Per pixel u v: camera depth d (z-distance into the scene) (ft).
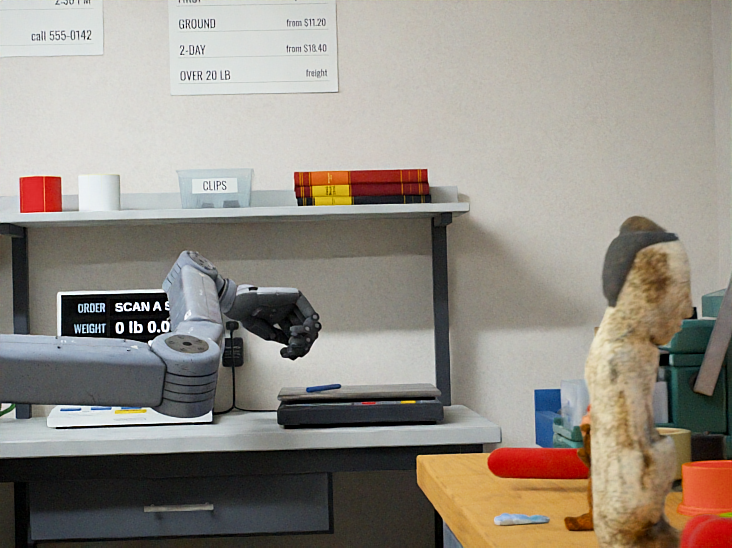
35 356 8.147
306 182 10.863
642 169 11.727
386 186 10.872
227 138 11.593
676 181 11.737
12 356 8.108
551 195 11.693
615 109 11.726
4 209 11.410
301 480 9.587
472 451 9.576
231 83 11.592
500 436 9.487
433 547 11.604
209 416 10.253
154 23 11.585
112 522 9.532
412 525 11.601
